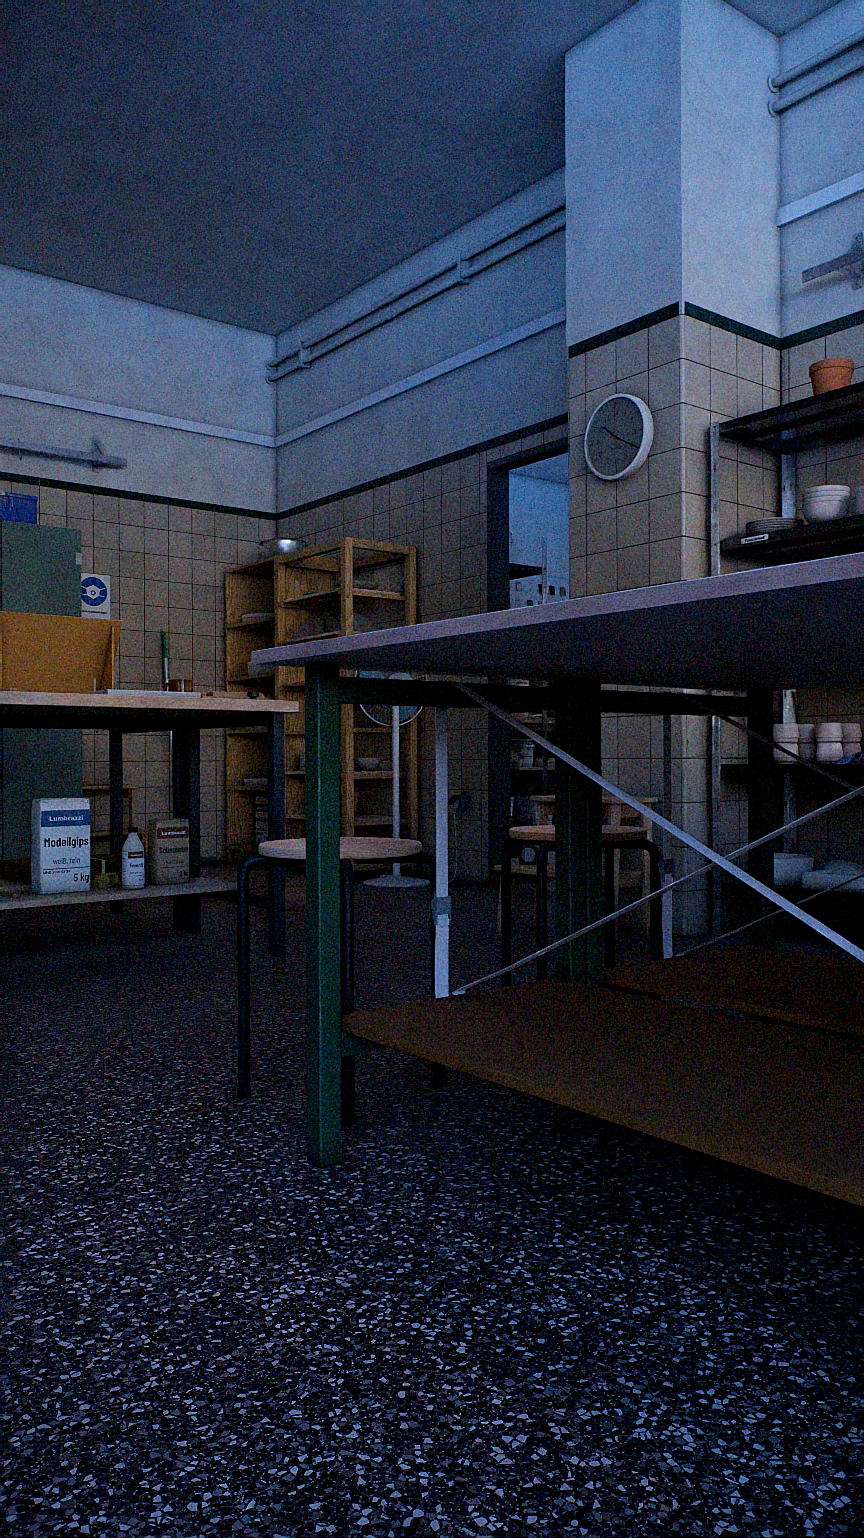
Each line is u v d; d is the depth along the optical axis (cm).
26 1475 95.6
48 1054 233.3
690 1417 103.6
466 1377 110.4
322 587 639.3
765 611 112.6
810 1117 122.8
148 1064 225.2
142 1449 99.1
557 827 202.1
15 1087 209.7
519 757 768.1
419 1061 226.4
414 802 587.6
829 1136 116.6
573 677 200.3
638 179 396.0
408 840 210.9
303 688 619.7
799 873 371.4
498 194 530.2
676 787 383.6
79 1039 245.8
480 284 550.6
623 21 401.2
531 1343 116.8
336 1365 112.8
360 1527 88.9
